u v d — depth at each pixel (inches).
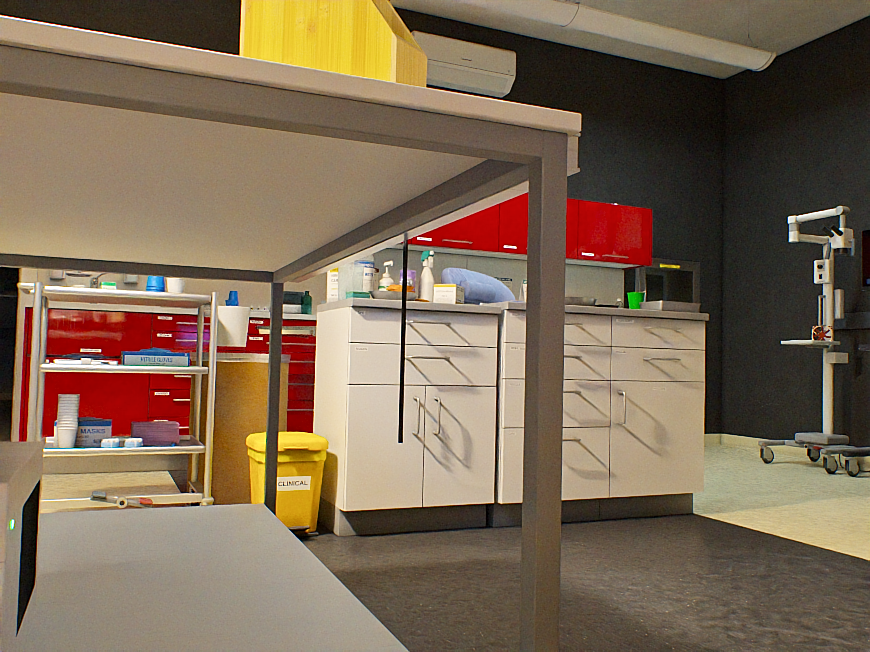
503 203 210.23
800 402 227.31
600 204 222.99
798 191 231.06
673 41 187.78
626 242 226.23
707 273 255.37
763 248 242.38
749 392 245.17
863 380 208.97
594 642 70.10
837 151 219.32
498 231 209.34
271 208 49.73
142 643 43.12
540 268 31.37
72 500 101.13
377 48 34.89
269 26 38.77
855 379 211.18
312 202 47.51
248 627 46.10
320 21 36.88
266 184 42.91
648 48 237.29
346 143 34.40
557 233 31.68
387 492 110.22
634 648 68.86
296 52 37.65
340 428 110.97
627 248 226.31
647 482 127.42
